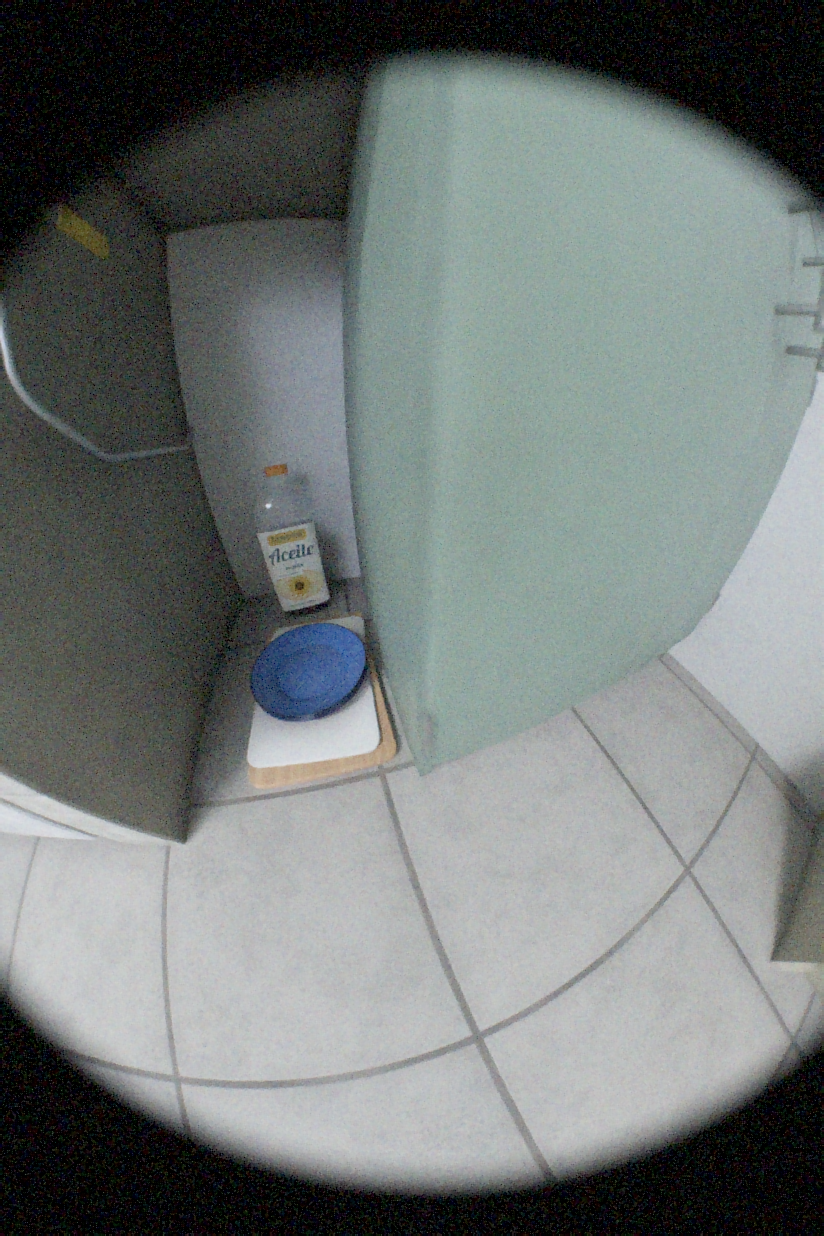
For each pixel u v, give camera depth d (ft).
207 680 1.193
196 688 1.067
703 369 0.208
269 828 0.752
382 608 0.912
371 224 0.197
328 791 0.919
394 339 0.244
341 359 1.176
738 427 0.316
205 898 0.470
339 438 1.530
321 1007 0.291
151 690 0.729
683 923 0.407
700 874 0.532
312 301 0.852
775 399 0.284
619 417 0.244
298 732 1.043
